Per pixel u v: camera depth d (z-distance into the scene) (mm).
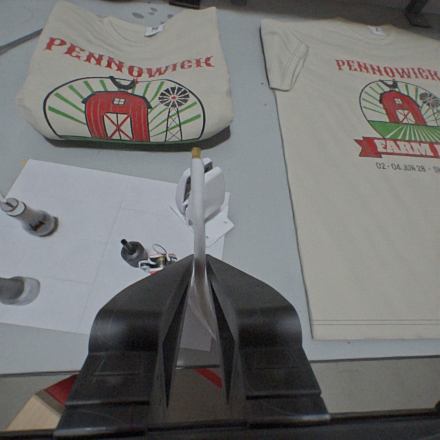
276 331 67
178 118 321
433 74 529
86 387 56
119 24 468
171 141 338
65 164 338
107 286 275
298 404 55
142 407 53
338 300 294
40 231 273
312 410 54
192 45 412
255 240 319
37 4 489
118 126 315
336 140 409
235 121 409
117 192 327
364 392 1035
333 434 50
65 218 304
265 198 349
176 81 351
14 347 242
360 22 602
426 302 303
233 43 505
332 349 273
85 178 331
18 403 900
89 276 277
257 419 52
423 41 590
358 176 380
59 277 273
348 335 275
